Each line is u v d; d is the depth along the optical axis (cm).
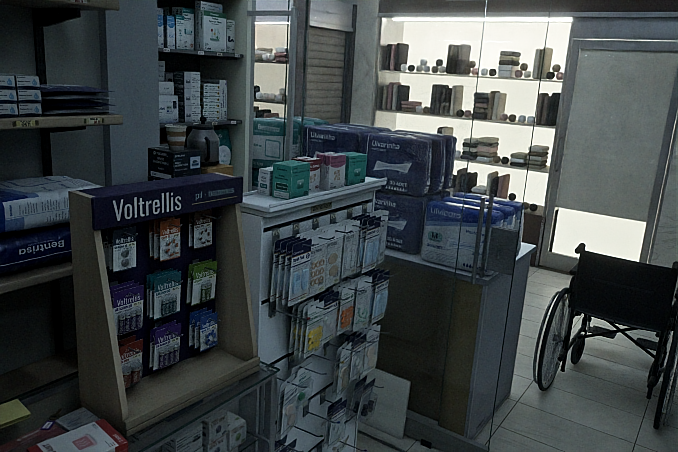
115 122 176.6
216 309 176.1
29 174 192.6
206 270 164.5
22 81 154.3
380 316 224.1
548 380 342.4
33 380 193.4
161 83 264.5
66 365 203.9
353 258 200.7
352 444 246.0
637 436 301.1
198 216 159.4
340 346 221.9
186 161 192.1
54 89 163.1
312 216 193.5
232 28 292.2
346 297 202.7
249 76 299.5
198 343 168.6
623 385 351.6
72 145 203.1
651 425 311.5
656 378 352.3
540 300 480.8
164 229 148.2
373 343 226.7
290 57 275.9
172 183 149.4
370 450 276.9
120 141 214.0
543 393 337.1
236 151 310.6
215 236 170.5
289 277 171.9
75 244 136.3
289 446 189.5
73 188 174.0
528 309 460.2
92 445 127.8
